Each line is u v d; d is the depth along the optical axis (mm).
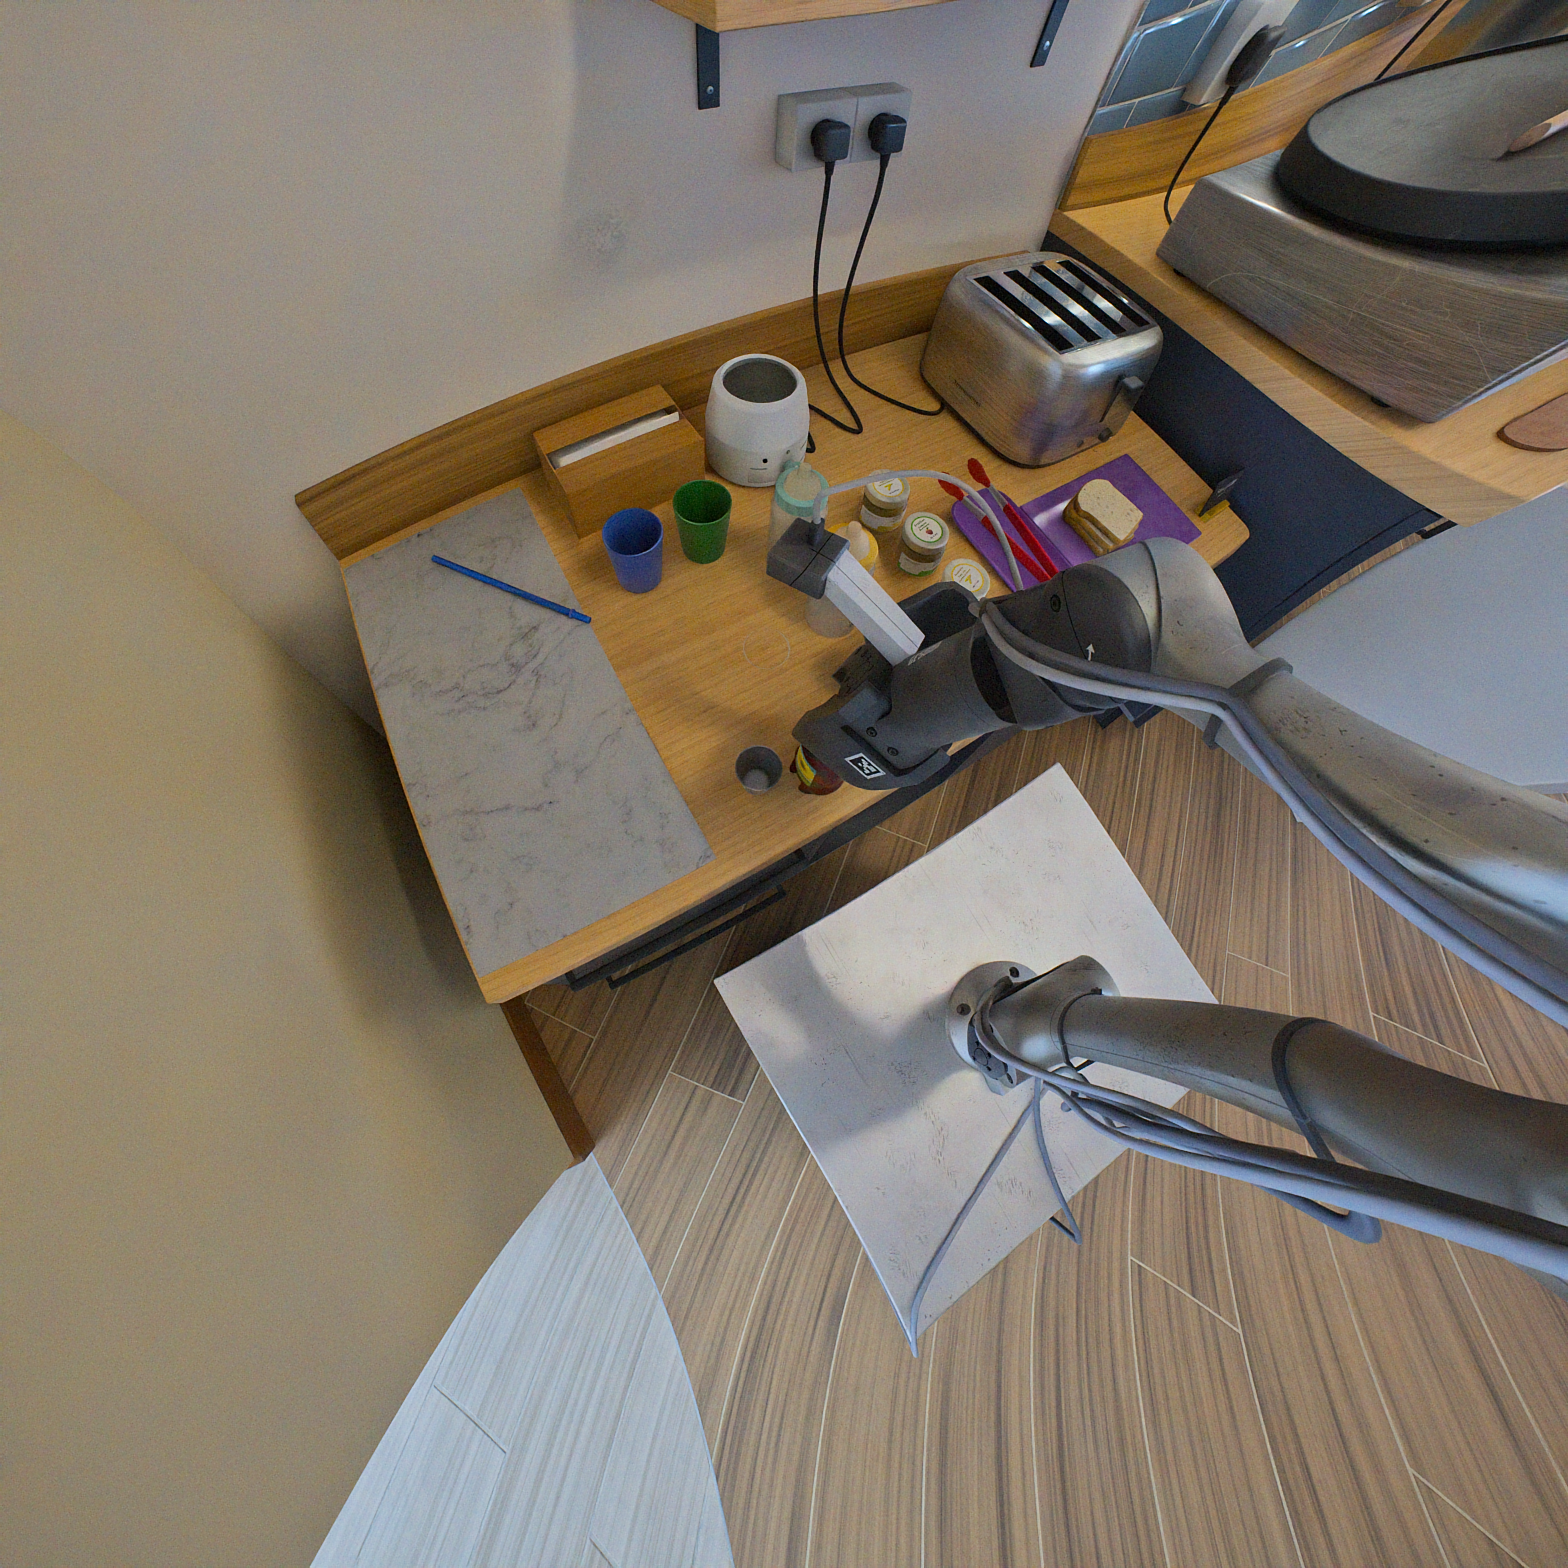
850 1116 504
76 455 523
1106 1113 279
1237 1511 857
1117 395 785
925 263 910
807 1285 933
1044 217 926
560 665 729
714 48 518
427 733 690
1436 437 661
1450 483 641
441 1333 463
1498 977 145
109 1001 339
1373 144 669
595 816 651
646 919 606
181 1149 340
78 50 369
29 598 413
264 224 465
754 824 650
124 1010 345
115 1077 325
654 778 669
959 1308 917
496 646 740
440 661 731
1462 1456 899
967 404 876
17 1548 266
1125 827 1320
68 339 458
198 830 495
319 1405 363
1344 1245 968
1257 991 1136
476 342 684
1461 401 625
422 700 708
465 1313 916
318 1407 362
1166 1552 841
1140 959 557
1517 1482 898
